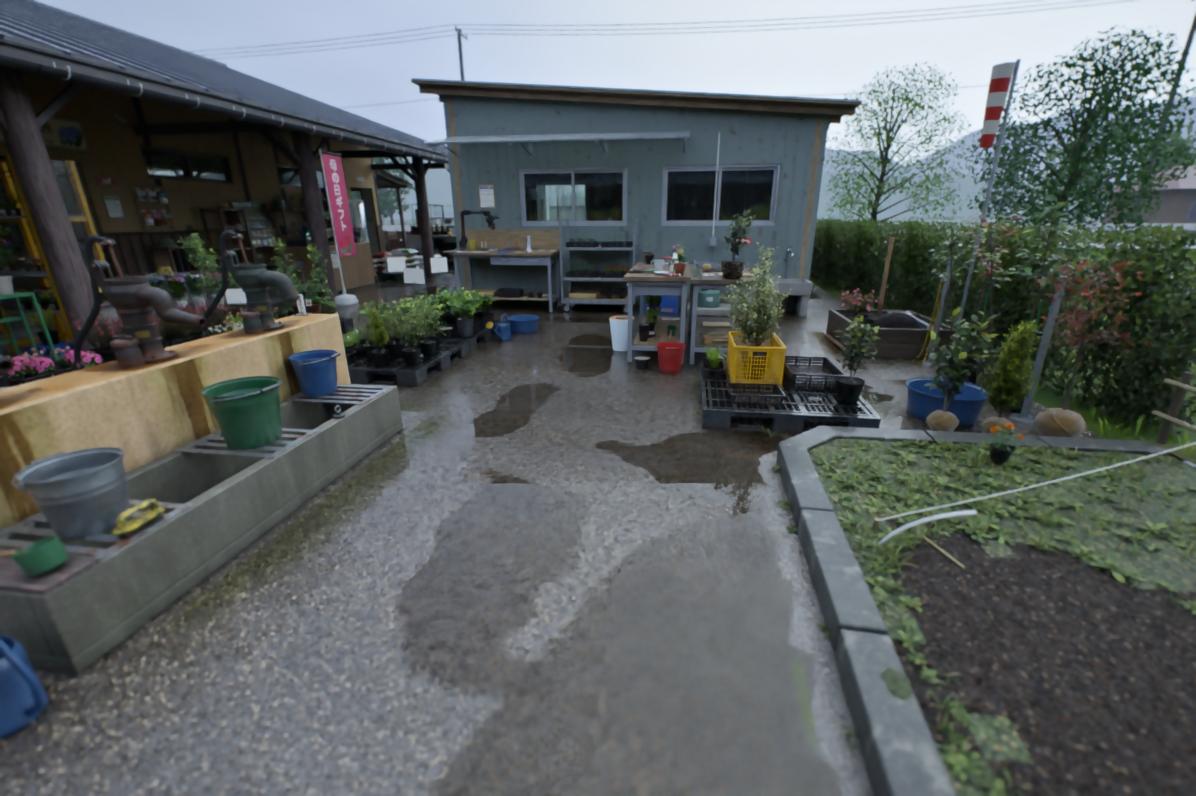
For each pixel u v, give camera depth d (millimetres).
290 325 3166
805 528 2127
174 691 1519
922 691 1406
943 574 1860
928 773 1182
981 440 2915
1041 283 3079
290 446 2426
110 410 2124
